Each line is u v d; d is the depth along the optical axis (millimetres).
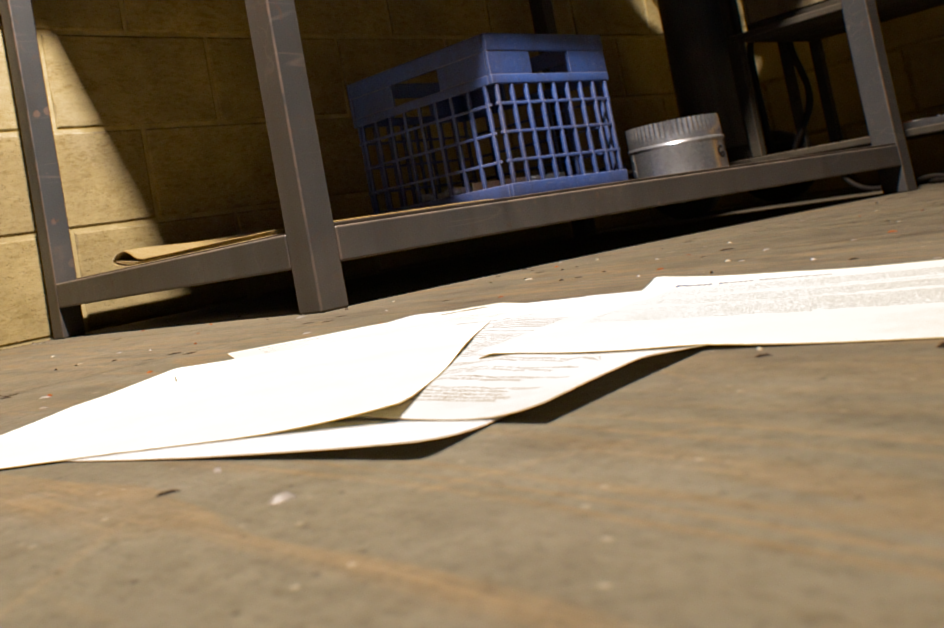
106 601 188
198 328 1107
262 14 1013
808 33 2390
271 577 183
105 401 515
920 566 148
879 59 1849
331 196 2009
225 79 1888
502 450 253
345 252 1016
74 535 244
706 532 172
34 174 1547
